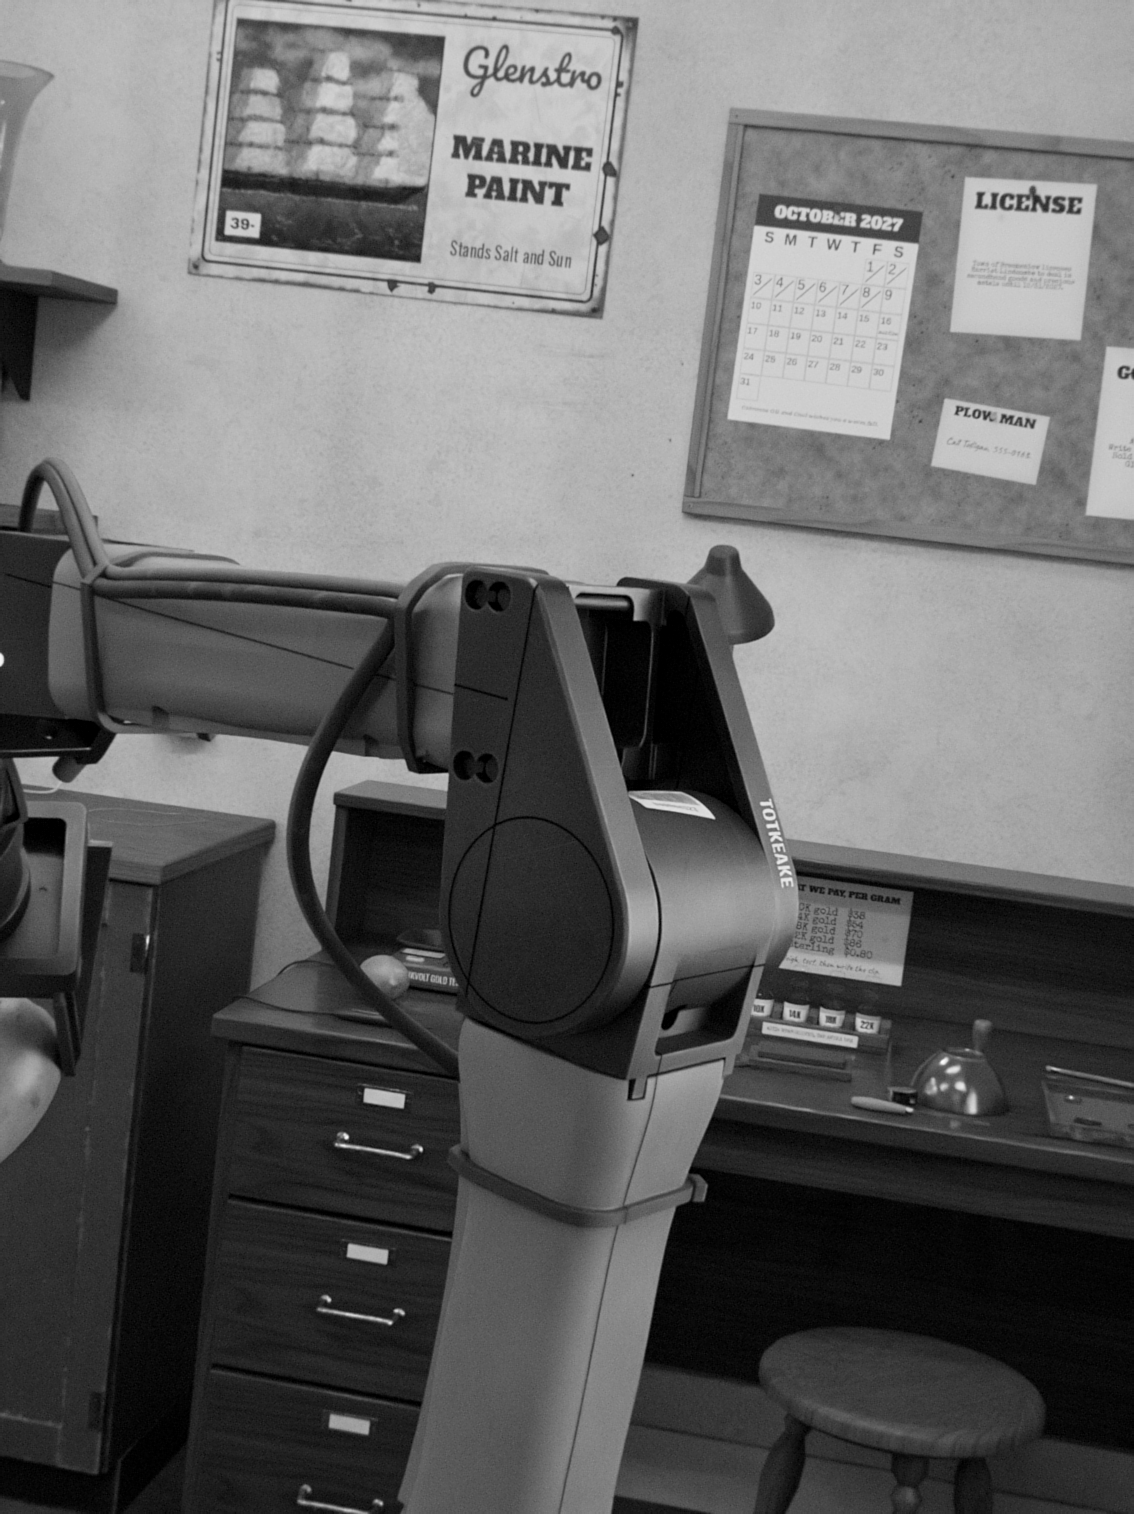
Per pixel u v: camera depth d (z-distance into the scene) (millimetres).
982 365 3071
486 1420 637
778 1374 2555
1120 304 3030
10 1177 2970
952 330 3073
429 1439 652
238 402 3274
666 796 635
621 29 3118
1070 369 3051
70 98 3273
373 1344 2729
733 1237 3214
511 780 603
